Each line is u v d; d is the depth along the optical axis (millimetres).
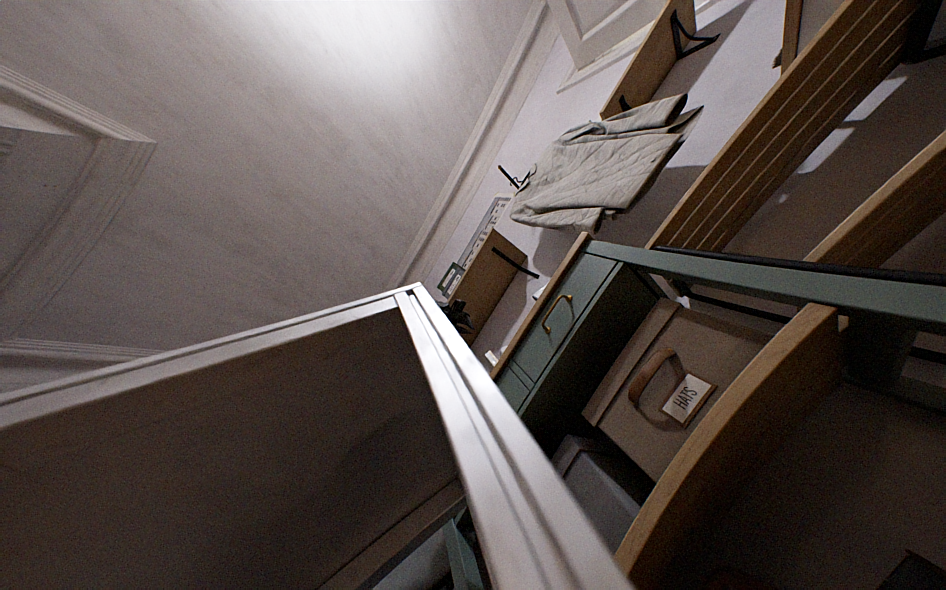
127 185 1737
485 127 2412
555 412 638
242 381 258
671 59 1227
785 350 348
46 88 1583
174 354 264
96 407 228
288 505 376
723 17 1170
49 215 1691
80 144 1643
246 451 323
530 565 97
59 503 277
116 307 1906
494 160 2400
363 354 339
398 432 419
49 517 278
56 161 1635
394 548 470
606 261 566
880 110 739
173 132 1734
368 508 449
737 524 608
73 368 1932
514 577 96
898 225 519
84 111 1622
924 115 695
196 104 1731
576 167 1138
